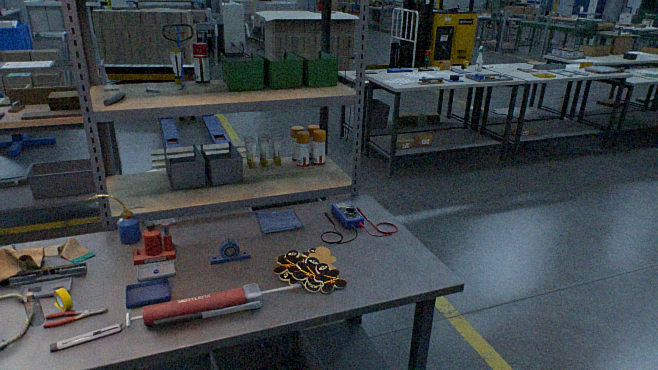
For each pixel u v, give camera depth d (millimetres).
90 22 17582
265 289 1550
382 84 4625
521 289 3108
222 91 2039
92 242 1788
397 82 4634
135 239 1784
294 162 2468
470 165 5148
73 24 1579
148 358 1277
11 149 5026
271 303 1486
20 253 1539
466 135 5463
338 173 2347
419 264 1710
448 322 2791
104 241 1796
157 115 1789
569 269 3339
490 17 13433
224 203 2027
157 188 2130
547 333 2727
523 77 5053
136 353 1277
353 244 1824
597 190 4620
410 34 9232
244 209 4051
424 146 5068
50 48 11746
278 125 6313
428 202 4273
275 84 2095
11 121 3282
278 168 2386
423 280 1620
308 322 1430
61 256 1684
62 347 1280
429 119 5919
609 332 2748
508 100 7970
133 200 2013
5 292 1501
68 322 1377
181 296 1506
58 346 1278
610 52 6858
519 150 5644
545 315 2873
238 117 6610
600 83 9522
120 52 7767
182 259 1699
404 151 4906
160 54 7860
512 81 4840
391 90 4565
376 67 10061
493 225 3906
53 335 1331
